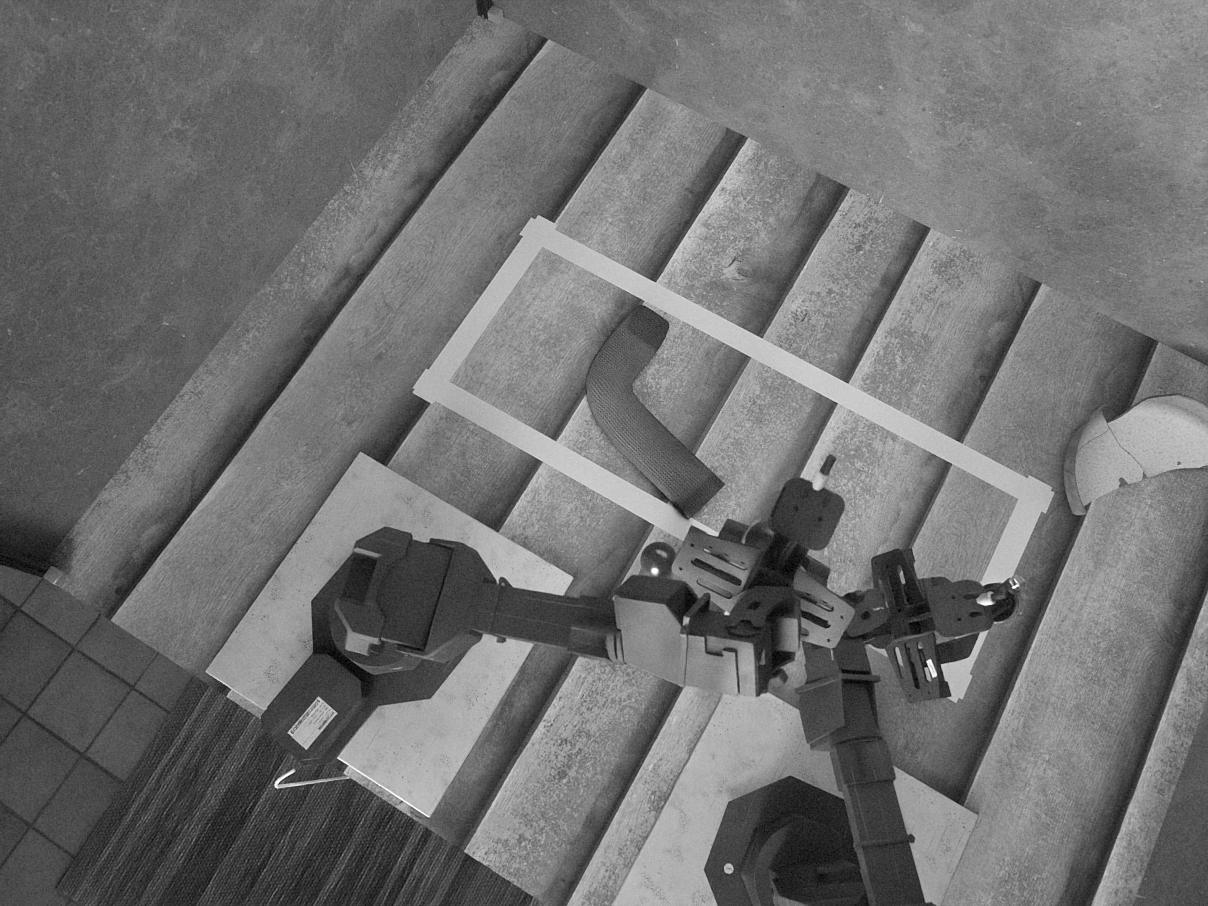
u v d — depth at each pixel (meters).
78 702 2.011
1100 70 1.045
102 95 0.936
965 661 1.218
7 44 0.815
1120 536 1.276
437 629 0.777
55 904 1.885
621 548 1.257
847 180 1.433
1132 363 1.359
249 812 1.942
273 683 1.184
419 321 1.358
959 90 1.174
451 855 1.924
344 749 1.160
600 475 1.289
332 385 1.324
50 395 1.086
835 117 1.330
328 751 1.151
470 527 1.253
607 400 1.303
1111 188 1.178
